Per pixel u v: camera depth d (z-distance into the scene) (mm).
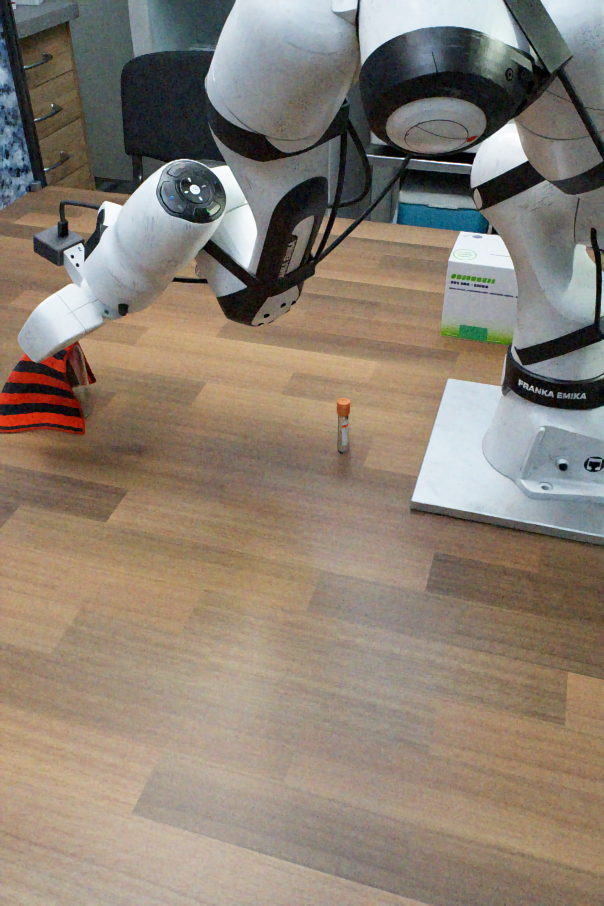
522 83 553
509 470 992
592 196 734
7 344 1289
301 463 1048
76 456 1063
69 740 737
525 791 695
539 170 729
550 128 646
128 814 682
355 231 1626
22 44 2333
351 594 872
